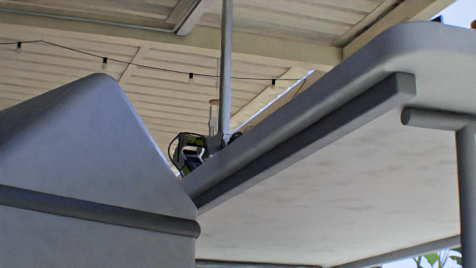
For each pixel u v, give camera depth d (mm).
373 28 4715
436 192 1398
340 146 1111
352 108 908
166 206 1185
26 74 5965
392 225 1730
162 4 4705
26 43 5376
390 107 860
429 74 832
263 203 1506
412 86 824
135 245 1128
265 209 1564
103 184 1116
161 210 1176
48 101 1150
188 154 2476
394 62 802
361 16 4766
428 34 780
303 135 1031
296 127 1027
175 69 5782
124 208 1127
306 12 4747
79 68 5839
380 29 4628
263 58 4919
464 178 920
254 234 1865
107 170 1127
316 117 985
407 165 1211
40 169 1050
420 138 1067
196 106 6575
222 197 1332
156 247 1153
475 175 921
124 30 4652
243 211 1588
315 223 1711
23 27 4487
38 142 1058
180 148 2464
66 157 1084
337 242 1974
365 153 1146
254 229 1796
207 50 4808
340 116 935
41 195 1035
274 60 4947
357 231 1809
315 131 997
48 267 1021
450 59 790
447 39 784
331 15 4773
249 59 4939
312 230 1800
